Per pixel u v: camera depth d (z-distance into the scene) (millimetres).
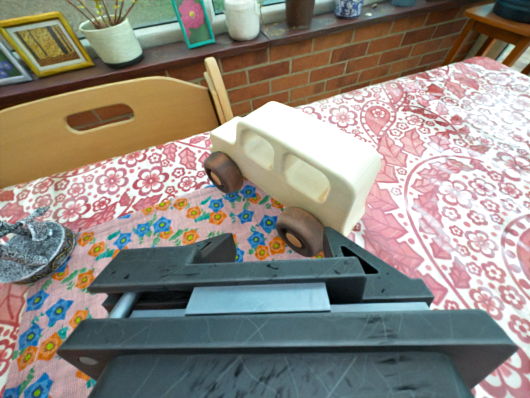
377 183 227
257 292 58
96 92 329
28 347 155
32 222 178
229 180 193
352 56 1056
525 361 138
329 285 59
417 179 227
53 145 346
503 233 188
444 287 166
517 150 245
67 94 319
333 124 287
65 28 673
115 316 58
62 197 233
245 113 1088
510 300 158
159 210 219
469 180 223
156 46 836
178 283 61
